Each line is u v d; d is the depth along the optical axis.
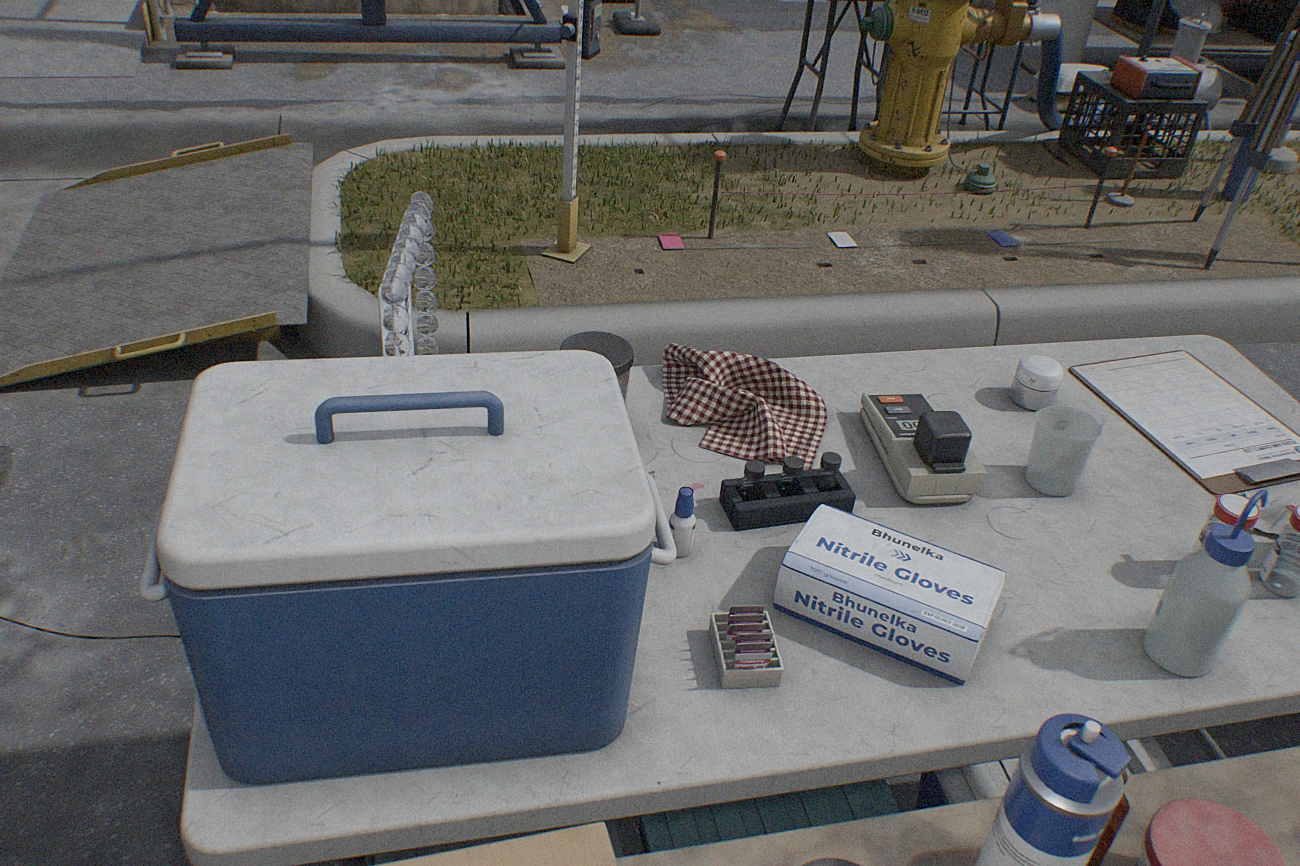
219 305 2.859
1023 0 3.666
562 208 3.104
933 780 1.757
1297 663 1.201
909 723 1.093
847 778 1.068
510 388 1.015
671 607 1.198
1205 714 1.150
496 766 1.014
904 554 1.197
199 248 3.132
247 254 3.068
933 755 1.079
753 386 1.547
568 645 0.939
